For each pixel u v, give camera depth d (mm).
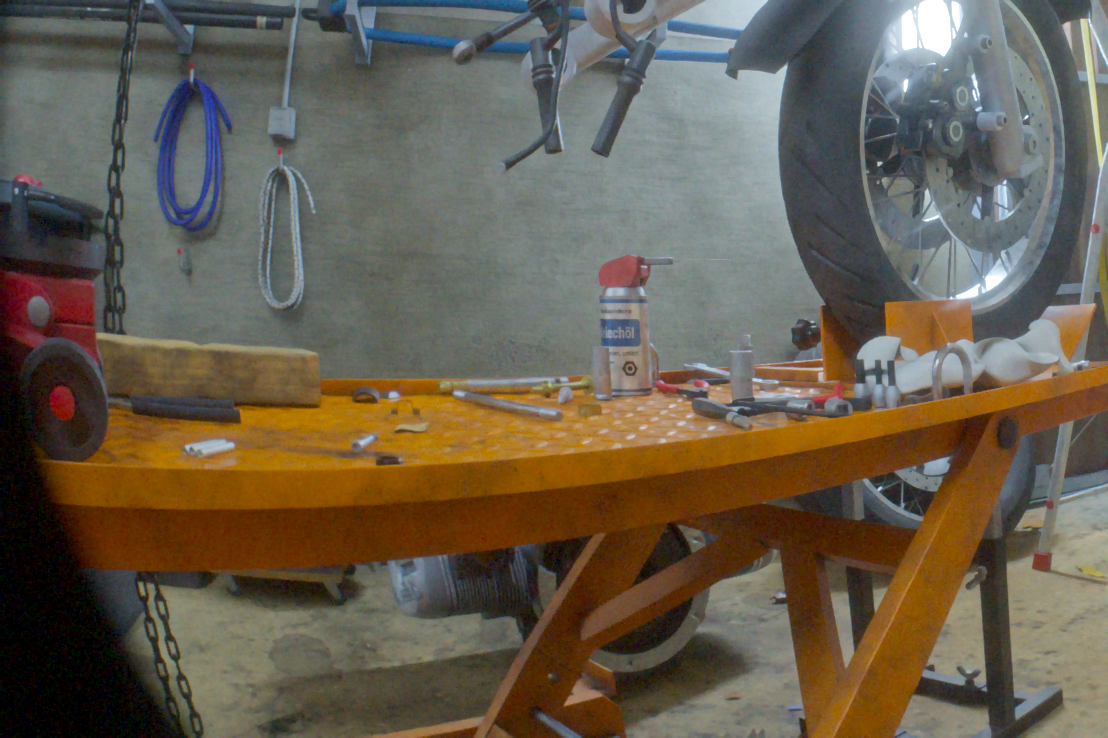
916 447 893
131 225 1414
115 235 584
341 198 1792
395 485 396
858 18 1140
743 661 1416
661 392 1106
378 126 1876
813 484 766
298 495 342
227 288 1566
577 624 964
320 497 353
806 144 1095
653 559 1299
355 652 1125
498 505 512
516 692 857
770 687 1303
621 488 601
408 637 1265
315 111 1779
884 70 1339
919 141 1186
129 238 1405
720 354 2294
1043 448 2792
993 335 1337
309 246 1721
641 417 847
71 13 1270
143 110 1473
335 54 1828
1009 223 1357
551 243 2095
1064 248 1506
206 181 1514
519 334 2004
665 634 1297
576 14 1881
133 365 521
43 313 302
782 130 1117
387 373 1785
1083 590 1817
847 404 840
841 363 1221
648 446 554
